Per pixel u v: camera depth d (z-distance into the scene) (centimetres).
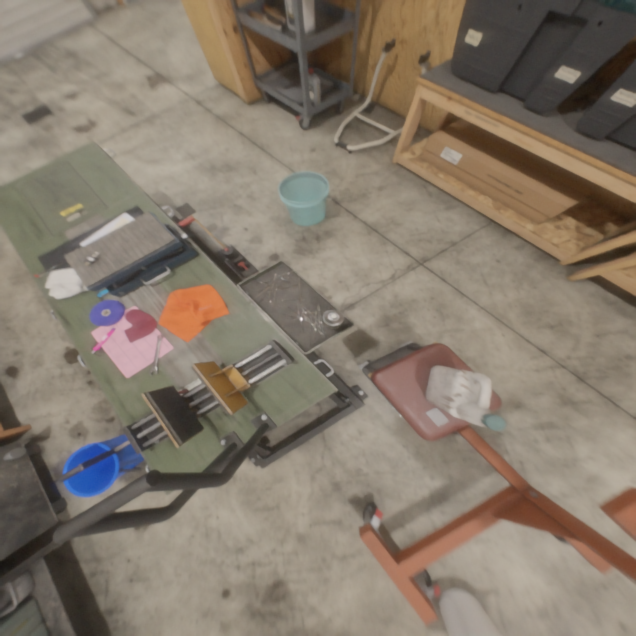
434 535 91.2
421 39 132.2
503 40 88.0
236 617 101.0
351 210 155.8
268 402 74.3
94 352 85.1
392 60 150.9
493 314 127.4
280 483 113.9
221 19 144.3
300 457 116.4
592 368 115.4
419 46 135.2
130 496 31.3
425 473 109.5
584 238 124.9
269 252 152.5
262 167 174.4
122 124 204.6
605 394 111.7
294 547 106.1
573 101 97.2
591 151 89.5
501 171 122.7
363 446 115.1
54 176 114.6
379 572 100.7
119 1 261.7
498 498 92.2
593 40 74.2
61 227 104.5
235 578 104.9
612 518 53.3
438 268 138.1
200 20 158.3
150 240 81.1
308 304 87.5
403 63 147.6
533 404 113.3
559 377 115.6
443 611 93.0
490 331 125.0
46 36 254.0
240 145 183.3
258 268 149.8
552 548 97.6
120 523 35.4
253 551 107.1
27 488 112.8
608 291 125.2
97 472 109.5
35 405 137.5
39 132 212.6
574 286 127.6
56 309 92.1
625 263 103.8
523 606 93.4
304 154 174.2
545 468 105.6
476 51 95.6
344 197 159.4
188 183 176.9
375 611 97.2
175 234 96.7
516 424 111.6
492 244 139.2
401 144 147.6
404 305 133.6
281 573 103.8
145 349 83.2
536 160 122.5
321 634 96.8
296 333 84.7
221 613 101.8
